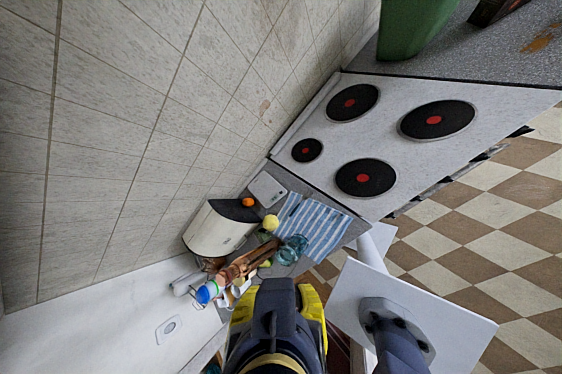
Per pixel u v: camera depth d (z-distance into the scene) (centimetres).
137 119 25.6
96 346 44.3
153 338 51.4
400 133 35.4
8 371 35.3
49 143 21.6
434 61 33.8
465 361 28.2
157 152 32.0
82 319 47.3
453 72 31.7
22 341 39.3
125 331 49.6
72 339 43.3
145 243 55.0
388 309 32.4
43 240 31.8
